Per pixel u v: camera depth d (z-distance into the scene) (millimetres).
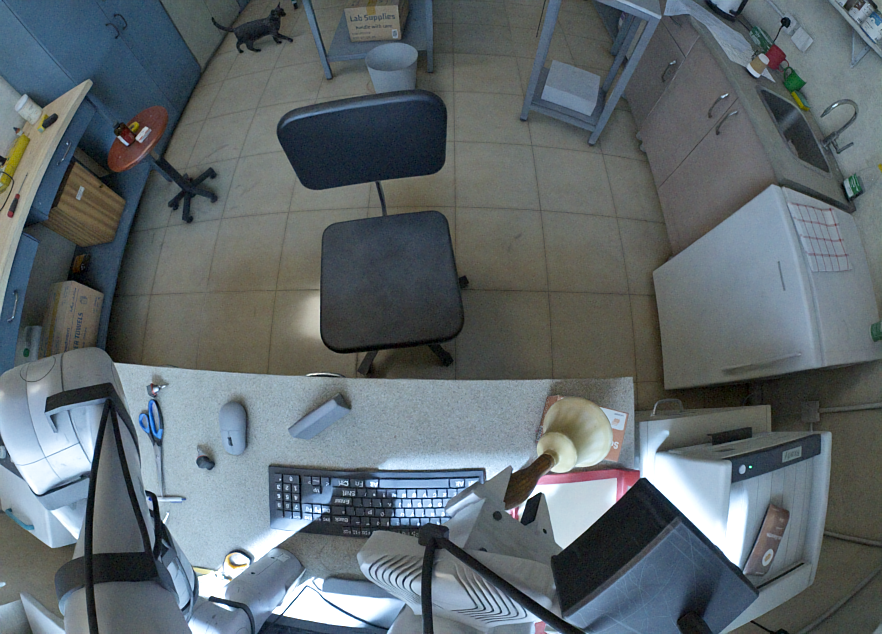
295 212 1611
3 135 703
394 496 637
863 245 712
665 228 1609
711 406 1413
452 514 230
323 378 702
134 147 1068
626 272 1552
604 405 691
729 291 982
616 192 1647
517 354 1470
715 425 706
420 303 1037
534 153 1689
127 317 1498
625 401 693
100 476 125
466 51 1876
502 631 129
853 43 420
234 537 623
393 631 138
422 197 1624
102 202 1255
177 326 1489
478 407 692
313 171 845
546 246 1574
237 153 1705
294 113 676
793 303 693
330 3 2059
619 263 1561
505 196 1628
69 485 143
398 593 140
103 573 85
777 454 477
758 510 474
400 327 1022
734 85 825
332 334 1017
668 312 1378
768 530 439
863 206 680
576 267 1554
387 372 1452
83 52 824
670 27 1111
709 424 707
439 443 677
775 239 747
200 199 1643
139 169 1481
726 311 1001
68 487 143
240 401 689
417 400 694
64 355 161
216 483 649
